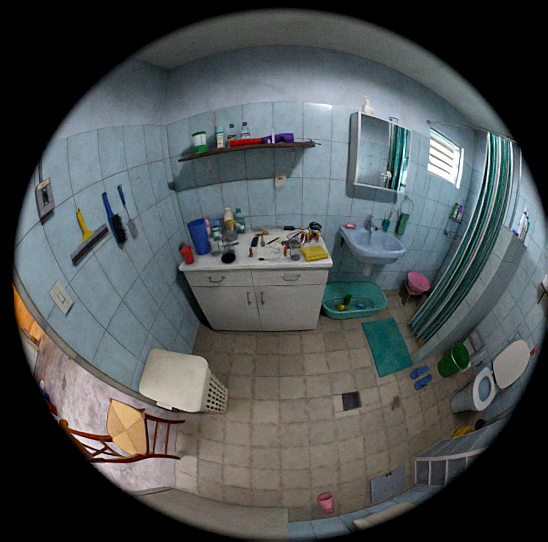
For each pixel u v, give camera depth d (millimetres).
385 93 559
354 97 650
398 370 1120
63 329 211
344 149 946
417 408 795
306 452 711
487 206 403
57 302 196
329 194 1186
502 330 529
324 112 766
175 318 1154
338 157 992
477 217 506
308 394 1083
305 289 1151
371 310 1454
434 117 553
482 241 513
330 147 945
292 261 1001
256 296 1187
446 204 1104
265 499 364
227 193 1165
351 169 995
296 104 733
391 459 506
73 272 304
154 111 521
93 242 403
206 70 450
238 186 1136
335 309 1707
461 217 1159
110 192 467
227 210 1178
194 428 800
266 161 1023
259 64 480
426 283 1525
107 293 517
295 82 608
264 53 399
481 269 541
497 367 383
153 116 541
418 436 581
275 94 680
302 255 1047
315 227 1329
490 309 742
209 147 913
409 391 944
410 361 1158
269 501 348
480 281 543
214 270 1032
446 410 645
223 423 877
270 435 830
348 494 337
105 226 465
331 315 1562
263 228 1298
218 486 416
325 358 1315
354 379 1140
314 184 1139
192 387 632
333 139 903
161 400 543
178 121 720
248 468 597
